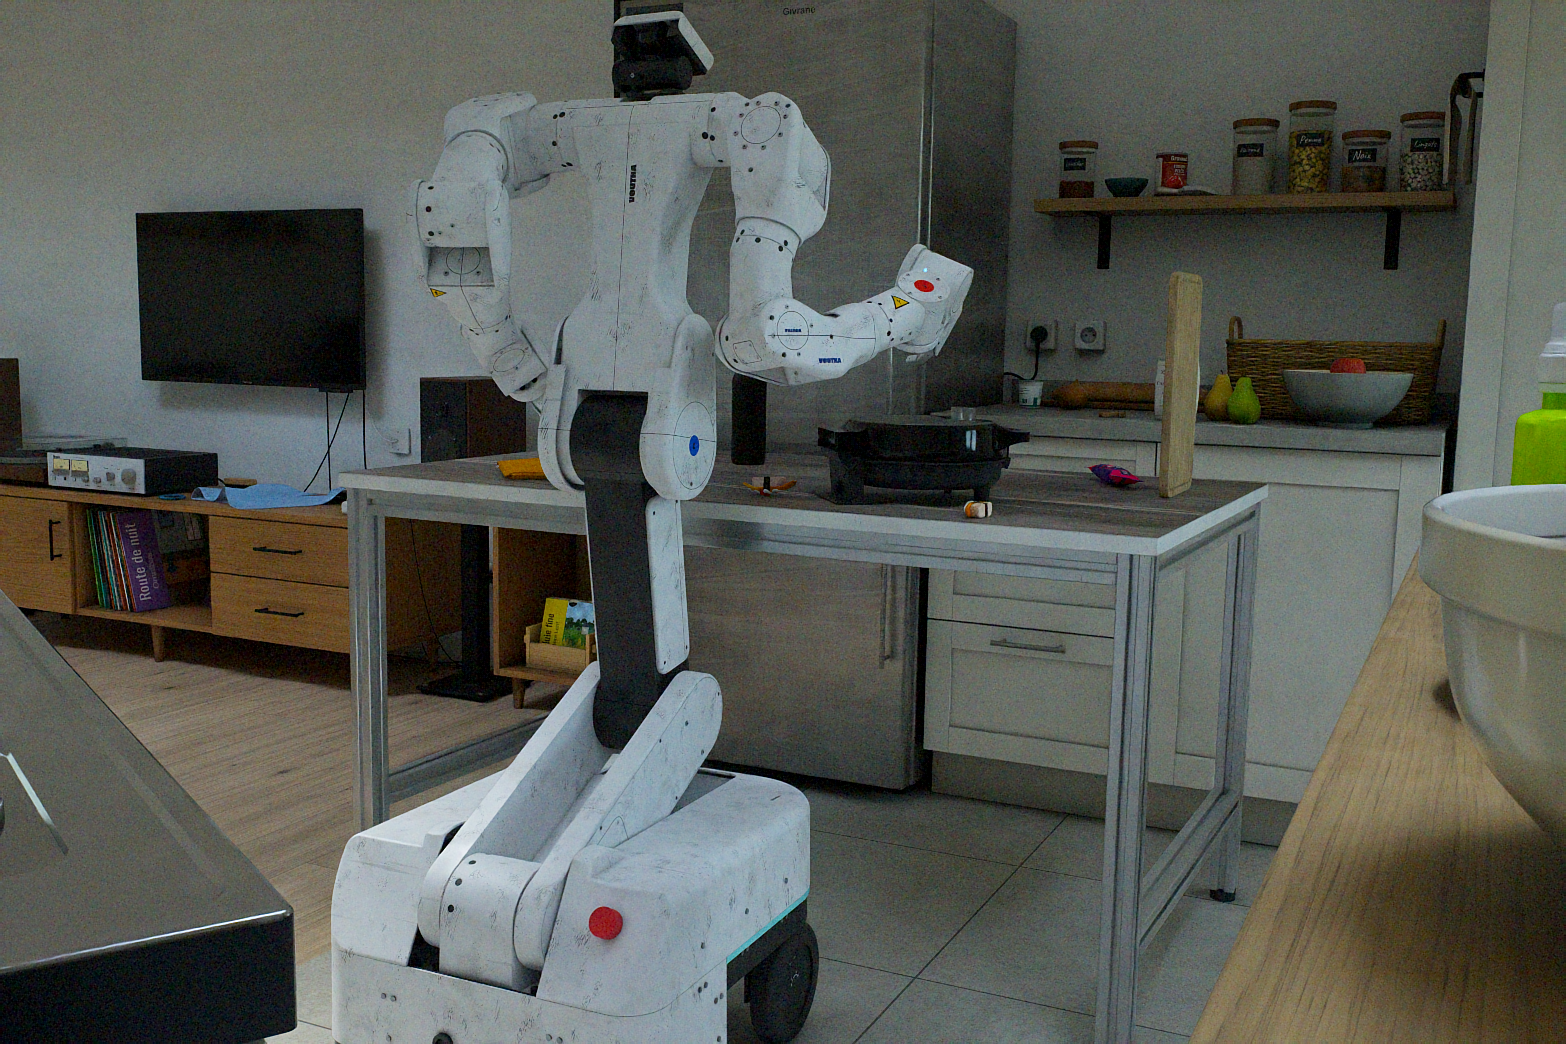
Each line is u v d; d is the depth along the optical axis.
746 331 2.010
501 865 1.985
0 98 5.428
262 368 4.900
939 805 3.469
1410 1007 0.406
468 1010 1.948
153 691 4.381
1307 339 3.592
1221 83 3.612
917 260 2.241
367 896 2.046
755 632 3.556
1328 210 3.462
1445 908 0.476
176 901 0.598
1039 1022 2.393
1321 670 3.088
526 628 4.234
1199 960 2.640
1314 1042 0.385
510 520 2.586
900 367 3.324
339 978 2.039
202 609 4.836
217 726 4.022
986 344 3.743
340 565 4.299
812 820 3.347
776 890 2.171
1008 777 3.475
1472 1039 0.388
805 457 3.223
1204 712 3.201
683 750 2.228
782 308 1.989
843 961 2.608
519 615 4.294
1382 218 3.492
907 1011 2.422
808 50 3.335
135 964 0.555
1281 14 3.537
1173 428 2.543
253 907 0.586
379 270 4.772
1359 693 0.760
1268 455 3.079
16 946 0.553
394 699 4.340
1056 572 2.153
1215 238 3.658
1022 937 2.725
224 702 4.271
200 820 0.685
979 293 3.665
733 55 3.415
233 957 0.575
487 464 2.939
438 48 4.580
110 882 0.617
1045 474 2.943
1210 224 3.660
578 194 4.423
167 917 0.575
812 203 2.059
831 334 2.040
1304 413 3.139
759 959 2.140
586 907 1.921
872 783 3.468
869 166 3.303
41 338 5.474
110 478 4.720
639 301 2.140
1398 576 2.996
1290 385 3.103
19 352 5.533
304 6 4.785
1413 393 3.188
